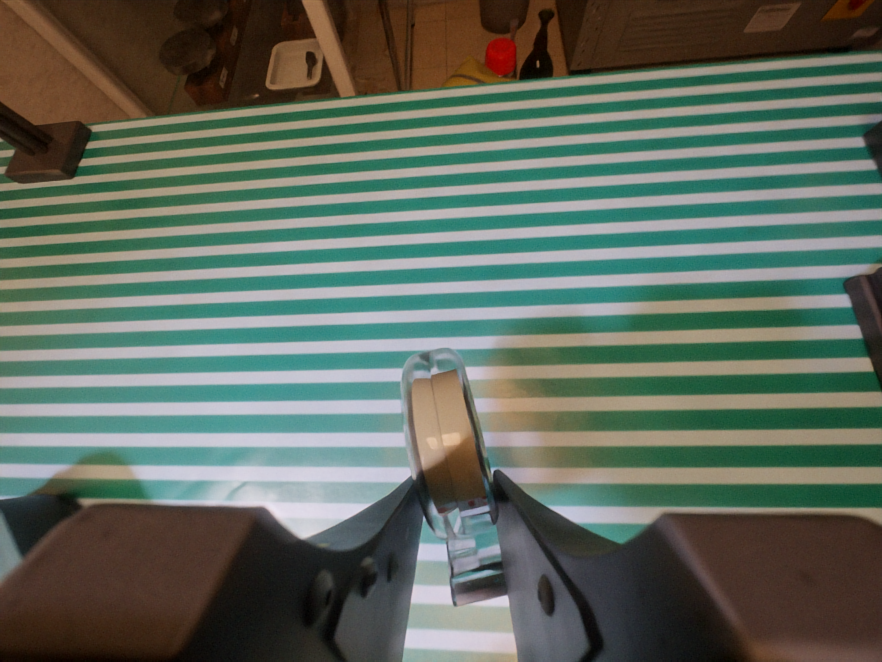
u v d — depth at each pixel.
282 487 0.205
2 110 0.265
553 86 0.277
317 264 0.248
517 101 0.276
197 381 0.230
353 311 0.234
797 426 0.188
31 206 0.293
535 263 0.232
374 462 0.204
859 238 0.216
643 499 0.185
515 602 0.092
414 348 0.223
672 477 0.187
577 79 0.277
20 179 0.296
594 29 1.116
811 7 1.055
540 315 0.221
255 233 0.262
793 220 0.224
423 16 1.488
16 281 0.270
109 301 0.256
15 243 0.282
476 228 0.245
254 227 0.263
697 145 0.248
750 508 0.179
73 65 0.573
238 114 0.302
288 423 0.216
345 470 0.204
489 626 0.175
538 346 0.215
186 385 0.230
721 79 0.264
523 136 0.265
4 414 0.236
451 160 0.265
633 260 0.226
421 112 0.282
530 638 0.076
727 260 0.220
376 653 0.066
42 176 0.293
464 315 0.226
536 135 0.264
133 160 0.297
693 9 1.057
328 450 0.208
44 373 0.243
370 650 0.061
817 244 0.218
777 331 0.204
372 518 0.079
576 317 0.219
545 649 0.064
